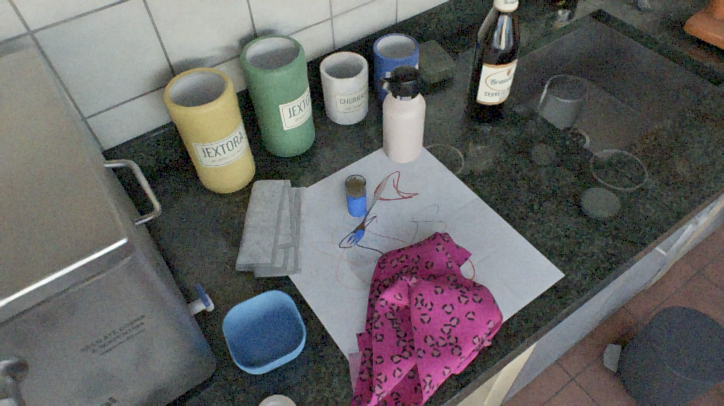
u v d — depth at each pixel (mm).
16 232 428
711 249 1814
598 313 1360
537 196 846
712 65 1043
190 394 661
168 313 523
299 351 664
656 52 1120
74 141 494
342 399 652
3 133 504
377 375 641
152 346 540
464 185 864
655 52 1122
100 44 718
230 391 662
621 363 1522
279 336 702
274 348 691
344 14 938
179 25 767
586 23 1194
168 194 873
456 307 675
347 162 907
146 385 582
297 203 833
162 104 838
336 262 777
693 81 1082
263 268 766
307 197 858
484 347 688
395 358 654
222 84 786
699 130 930
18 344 427
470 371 669
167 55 787
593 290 749
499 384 1133
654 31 1122
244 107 926
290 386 664
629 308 1683
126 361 530
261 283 760
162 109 844
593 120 1223
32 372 458
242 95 907
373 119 974
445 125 958
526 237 796
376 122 969
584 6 1191
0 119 517
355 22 966
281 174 894
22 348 432
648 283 1616
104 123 799
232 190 865
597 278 748
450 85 1029
